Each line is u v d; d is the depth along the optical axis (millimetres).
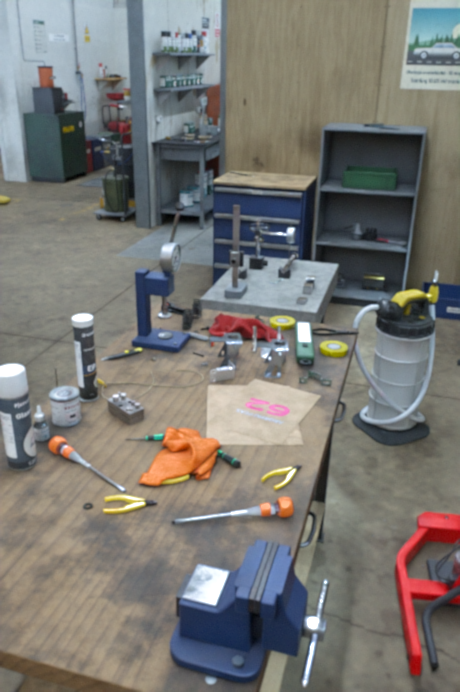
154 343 2011
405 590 2193
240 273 2716
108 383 1791
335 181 4861
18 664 999
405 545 2396
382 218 4959
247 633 962
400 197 4858
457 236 4864
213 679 956
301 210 4621
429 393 3661
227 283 2674
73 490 1365
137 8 6113
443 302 4662
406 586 2210
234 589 972
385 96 4621
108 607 1078
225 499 1345
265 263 2838
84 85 10621
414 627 2051
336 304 4951
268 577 944
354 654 2056
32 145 9210
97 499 1338
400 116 4646
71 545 1213
